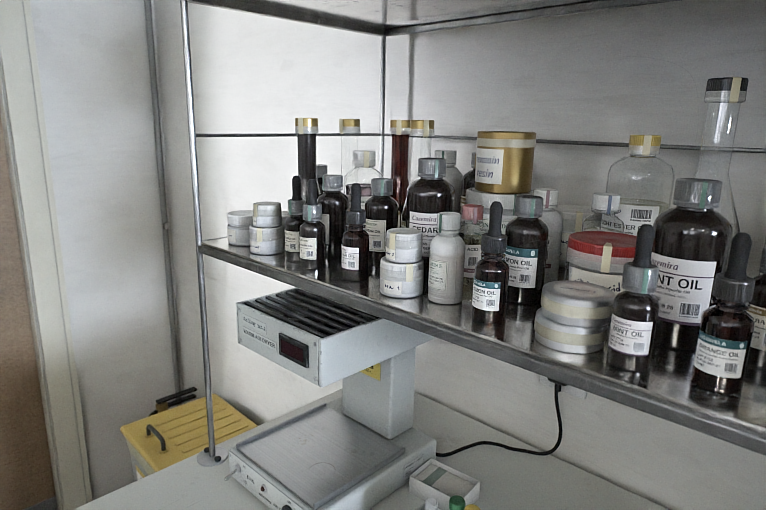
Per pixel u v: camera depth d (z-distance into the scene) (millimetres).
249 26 1398
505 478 883
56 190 1629
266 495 791
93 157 1687
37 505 1802
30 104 1530
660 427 830
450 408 1124
